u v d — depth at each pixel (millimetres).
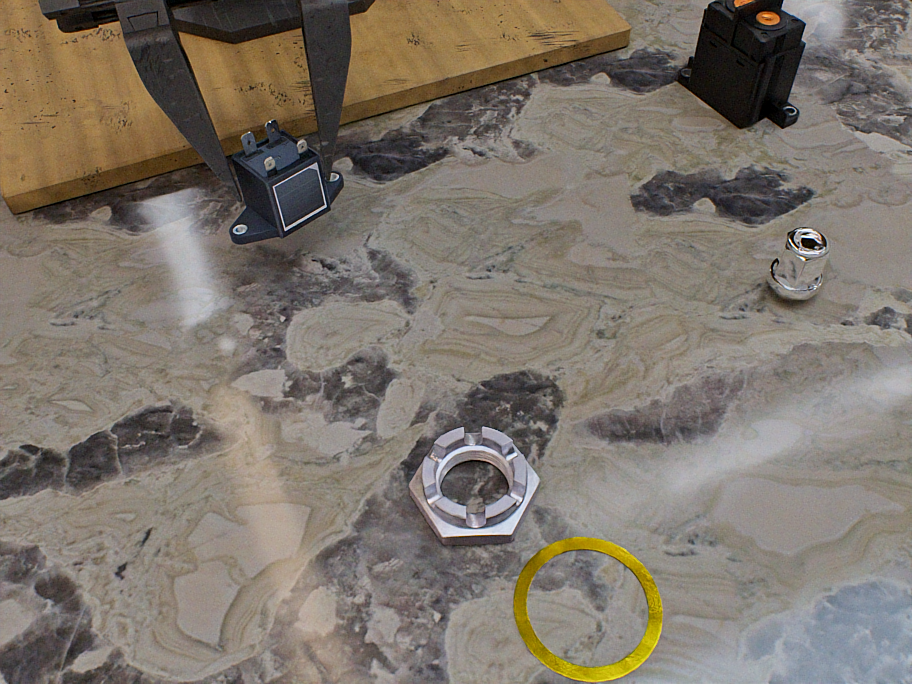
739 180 471
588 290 426
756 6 465
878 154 481
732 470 363
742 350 401
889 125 495
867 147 484
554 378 394
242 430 381
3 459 376
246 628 327
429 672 316
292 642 324
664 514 351
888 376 390
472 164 485
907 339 402
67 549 349
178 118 371
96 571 343
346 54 376
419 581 337
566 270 434
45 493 365
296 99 501
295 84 510
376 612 330
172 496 362
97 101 505
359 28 544
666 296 422
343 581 338
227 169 385
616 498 356
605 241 446
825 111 505
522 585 334
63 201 475
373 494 360
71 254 450
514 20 544
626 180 473
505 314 418
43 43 543
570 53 534
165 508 359
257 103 500
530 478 353
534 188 471
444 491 360
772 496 355
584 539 345
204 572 342
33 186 462
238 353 408
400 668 317
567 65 539
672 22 564
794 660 315
